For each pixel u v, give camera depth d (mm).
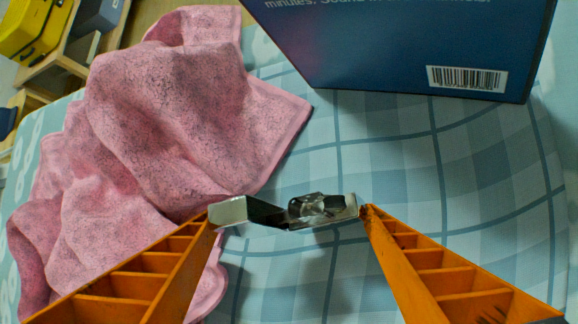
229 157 213
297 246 210
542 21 110
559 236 151
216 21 287
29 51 1423
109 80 206
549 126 167
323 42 175
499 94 171
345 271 195
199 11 290
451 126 192
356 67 191
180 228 148
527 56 133
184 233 150
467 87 176
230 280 224
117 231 236
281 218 174
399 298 117
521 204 165
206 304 199
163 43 288
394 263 125
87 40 1723
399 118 206
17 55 1440
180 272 113
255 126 242
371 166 206
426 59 163
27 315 245
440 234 179
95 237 232
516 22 117
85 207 250
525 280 154
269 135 237
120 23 1822
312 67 205
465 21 128
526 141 171
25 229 254
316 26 163
